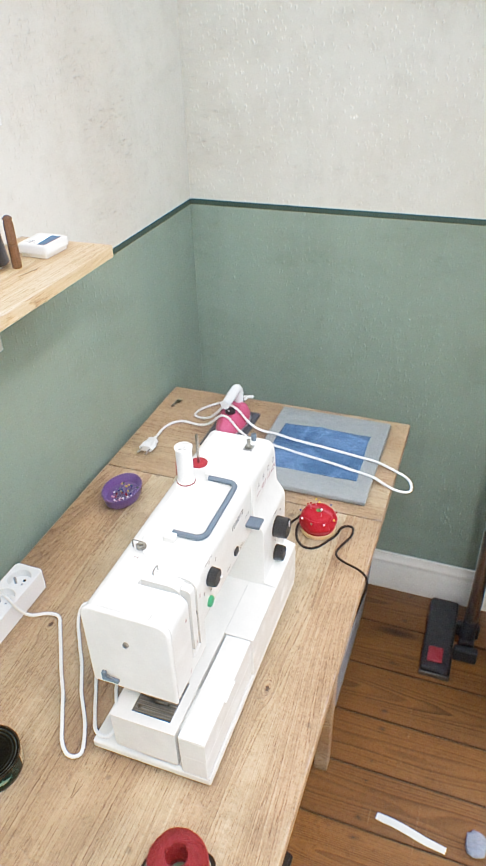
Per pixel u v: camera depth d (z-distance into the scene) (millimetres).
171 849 780
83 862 815
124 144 1374
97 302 1380
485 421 1749
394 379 1776
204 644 865
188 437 1568
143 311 1573
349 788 1629
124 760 921
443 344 1679
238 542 942
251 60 1486
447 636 1951
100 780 899
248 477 958
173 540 844
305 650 1063
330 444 1507
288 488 1389
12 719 977
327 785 1636
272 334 1831
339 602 1143
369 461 1452
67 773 908
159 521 882
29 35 1061
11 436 1191
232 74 1515
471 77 1361
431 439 1832
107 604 763
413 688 1851
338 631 1092
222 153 1617
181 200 1660
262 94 1516
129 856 820
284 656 1055
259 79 1501
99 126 1281
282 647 1069
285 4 1407
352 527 1291
